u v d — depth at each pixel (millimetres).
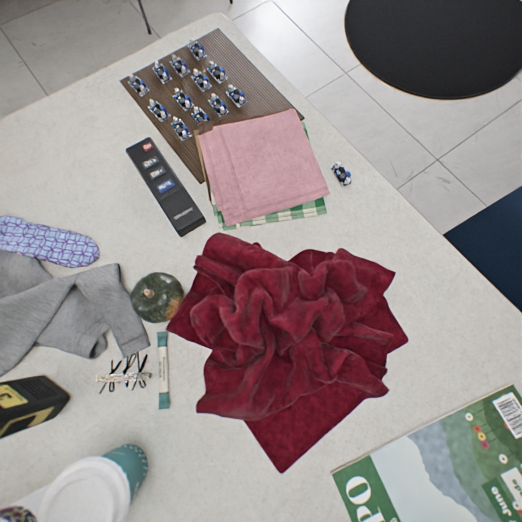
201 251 462
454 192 1323
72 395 402
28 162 506
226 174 482
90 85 554
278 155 492
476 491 369
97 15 1620
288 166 486
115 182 496
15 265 443
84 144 517
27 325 408
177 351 419
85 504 286
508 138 1405
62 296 419
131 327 424
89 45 1561
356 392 399
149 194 490
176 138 516
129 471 324
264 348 387
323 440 387
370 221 477
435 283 448
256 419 372
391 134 1411
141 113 537
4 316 398
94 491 288
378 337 397
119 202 485
